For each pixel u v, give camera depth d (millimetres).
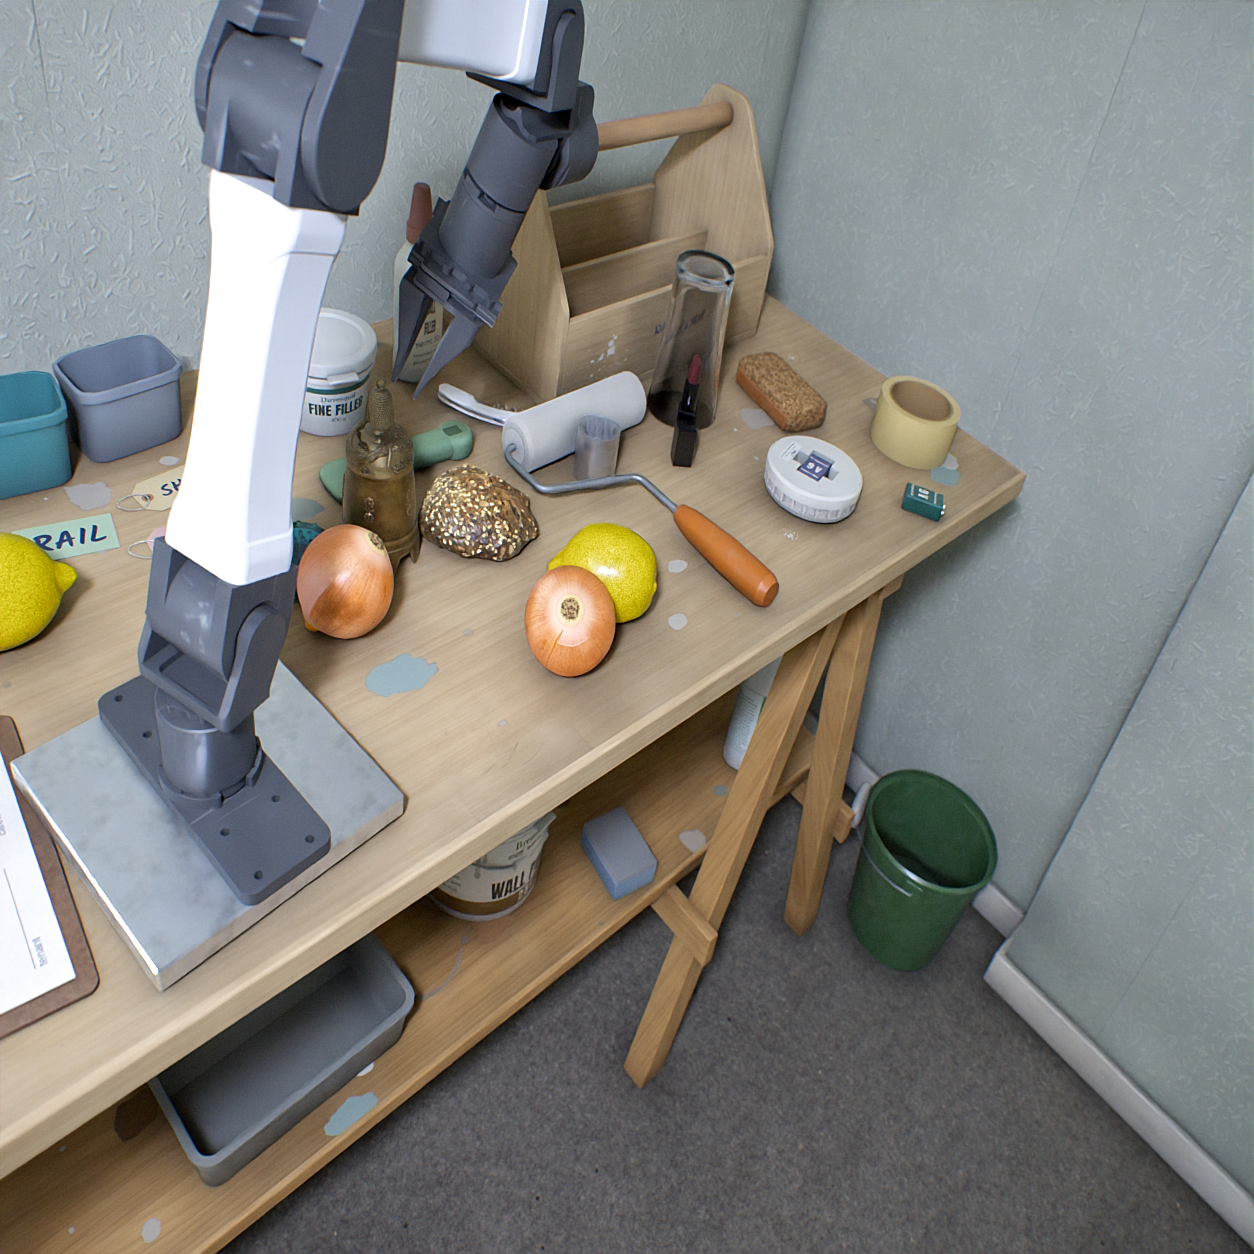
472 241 835
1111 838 1543
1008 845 1807
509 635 940
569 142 842
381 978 1204
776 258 1829
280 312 612
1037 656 1664
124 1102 1099
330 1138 1111
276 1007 1189
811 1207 1471
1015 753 1745
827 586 1075
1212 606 1344
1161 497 1452
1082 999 1660
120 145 1031
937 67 1520
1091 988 1642
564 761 850
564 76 776
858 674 1376
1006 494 1286
